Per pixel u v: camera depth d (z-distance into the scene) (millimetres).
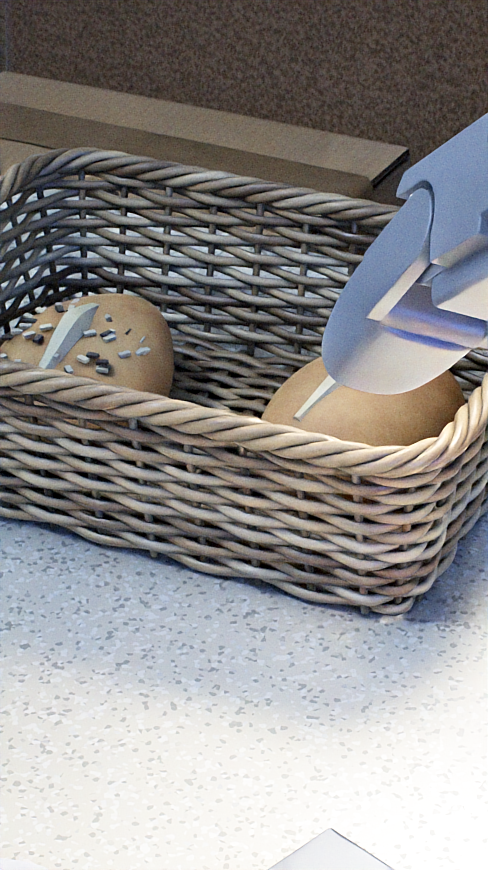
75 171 1034
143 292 1042
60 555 902
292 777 788
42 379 856
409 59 1554
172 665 842
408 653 849
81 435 864
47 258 1037
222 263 1018
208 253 1021
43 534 915
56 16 1683
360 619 867
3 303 1011
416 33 1543
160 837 761
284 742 804
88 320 948
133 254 1125
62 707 820
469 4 1514
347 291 416
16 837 760
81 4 1668
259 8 1595
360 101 1587
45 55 1703
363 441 897
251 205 1006
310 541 849
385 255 399
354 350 414
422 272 389
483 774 790
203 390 998
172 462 857
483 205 364
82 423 863
